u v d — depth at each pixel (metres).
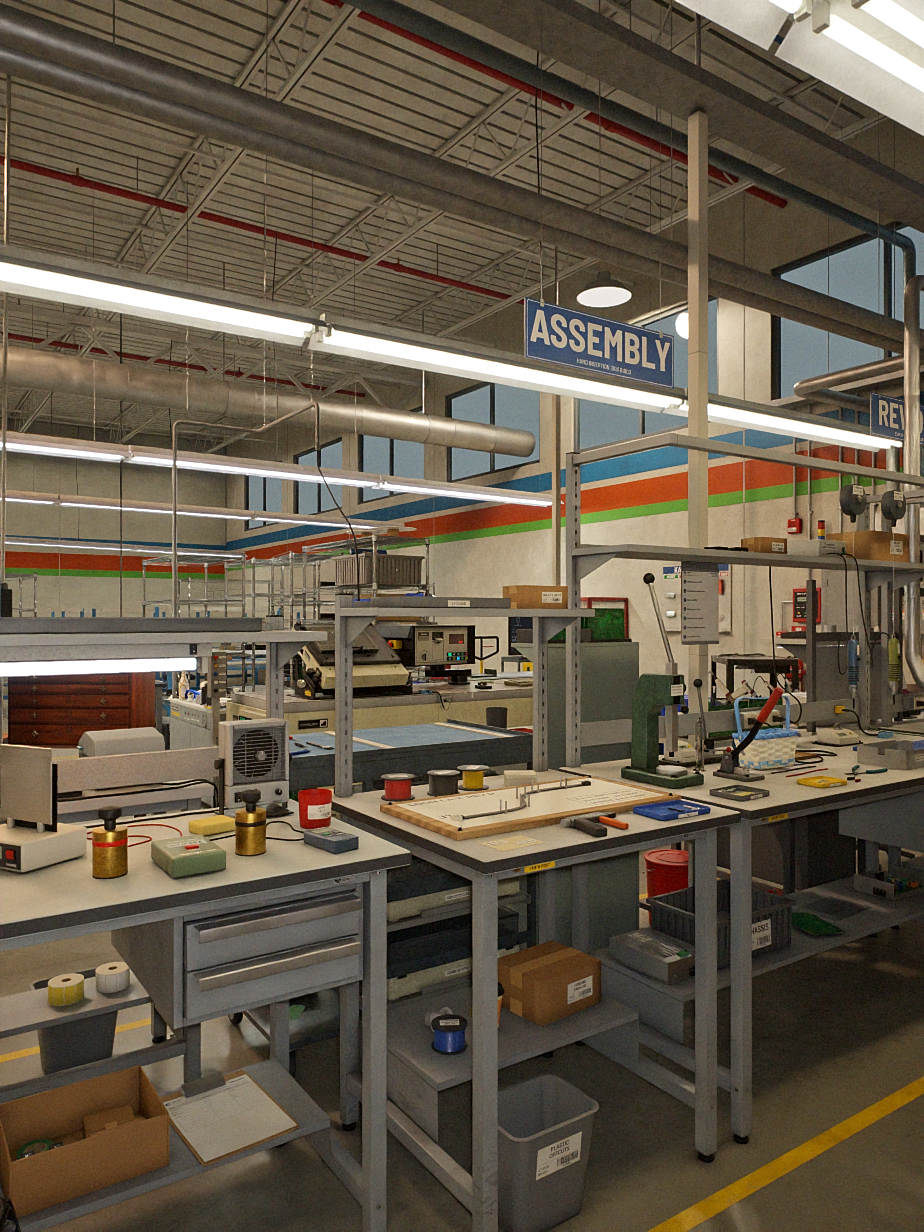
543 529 10.839
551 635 2.752
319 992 2.880
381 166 3.090
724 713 3.318
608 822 2.055
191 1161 1.841
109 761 2.084
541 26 2.864
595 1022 2.345
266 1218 2.013
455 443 10.351
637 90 3.233
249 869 1.702
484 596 11.887
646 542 9.389
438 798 2.285
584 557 2.832
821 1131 2.354
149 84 2.623
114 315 10.343
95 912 1.484
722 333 8.551
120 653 1.937
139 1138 1.794
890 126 7.138
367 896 1.851
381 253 8.582
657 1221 2.003
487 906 1.826
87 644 1.804
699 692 3.043
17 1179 1.667
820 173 3.837
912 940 3.749
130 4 5.901
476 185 3.276
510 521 11.401
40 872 1.681
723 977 2.639
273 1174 2.172
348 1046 2.351
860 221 6.418
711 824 2.147
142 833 1.986
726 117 3.408
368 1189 1.844
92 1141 1.743
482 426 10.528
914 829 3.221
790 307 4.582
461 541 12.357
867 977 3.363
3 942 1.452
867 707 3.842
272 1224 1.993
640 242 3.766
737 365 8.402
